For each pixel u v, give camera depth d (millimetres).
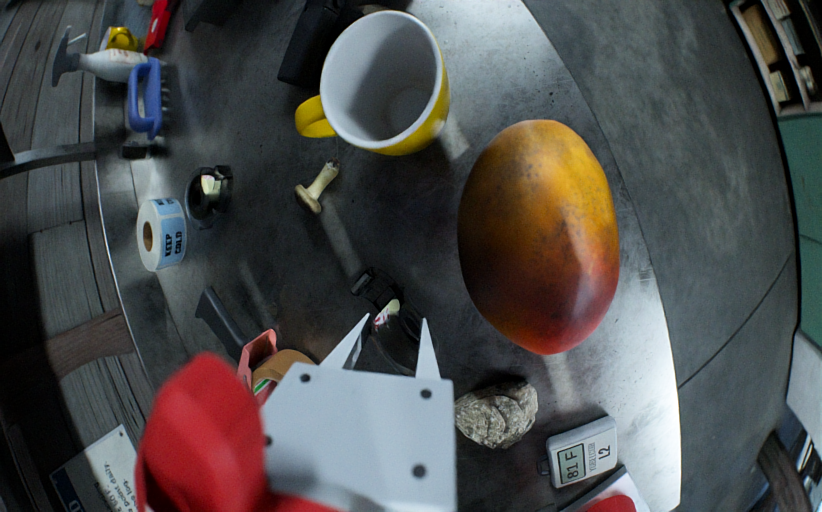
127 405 365
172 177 396
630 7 743
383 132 269
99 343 344
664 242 901
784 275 596
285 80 283
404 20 169
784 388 593
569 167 157
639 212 920
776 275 635
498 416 277
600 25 817
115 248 373
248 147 340
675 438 248
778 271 624
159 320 426
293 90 310
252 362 358
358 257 323
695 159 787
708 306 857
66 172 324
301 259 344
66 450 192
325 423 124
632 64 810
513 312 183
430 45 170
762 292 701
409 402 140
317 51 273
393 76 254
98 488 225
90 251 380
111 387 345
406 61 235
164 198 386
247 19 310
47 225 264
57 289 276
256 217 353
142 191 434
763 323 708
